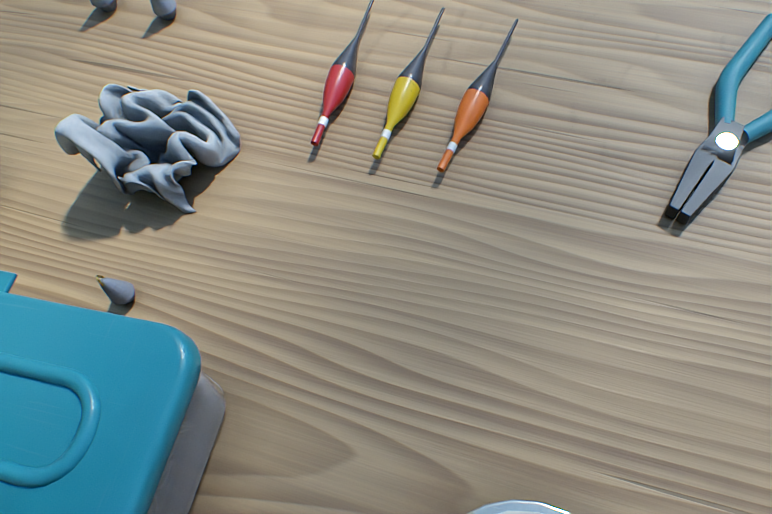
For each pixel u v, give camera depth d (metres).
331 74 0.359
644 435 0.271
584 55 0.374
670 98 0.354
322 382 0.293
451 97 0.367
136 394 0.223
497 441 0.275
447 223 0.328
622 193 0.328
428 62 0.381
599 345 0.291
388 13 0.403
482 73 0.356
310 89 0.378
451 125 0.357
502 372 0.289
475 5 0.400
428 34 0.392
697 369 0.283
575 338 0.294
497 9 0.397
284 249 0.328
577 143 0.345
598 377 0.285
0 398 0.226
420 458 0.274
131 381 0.226
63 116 0.385
